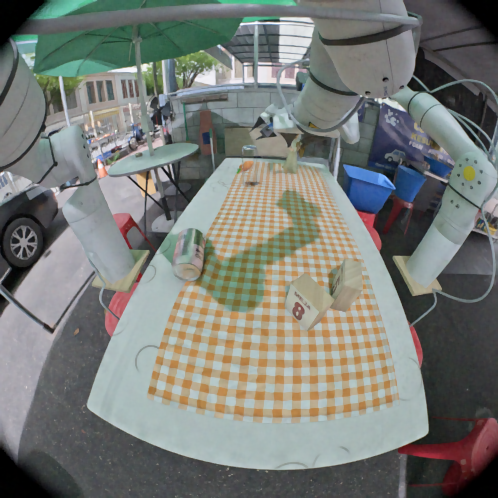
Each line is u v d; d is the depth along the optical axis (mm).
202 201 621
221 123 2036
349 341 270
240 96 1767
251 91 1713
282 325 302
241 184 721
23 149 62
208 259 397
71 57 426
